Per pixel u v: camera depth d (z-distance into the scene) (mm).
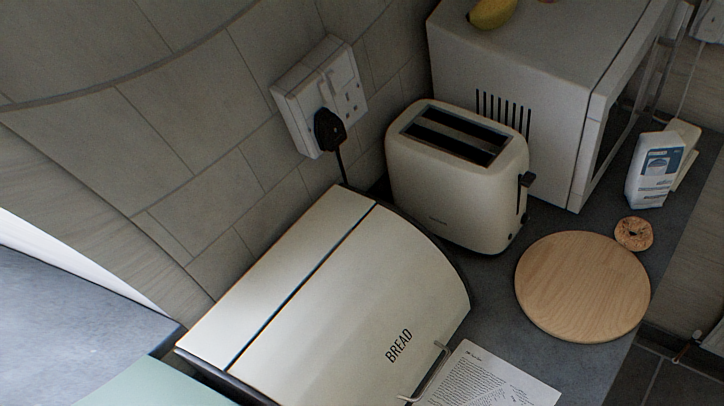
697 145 1099
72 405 552
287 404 588
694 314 1700
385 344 676
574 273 880
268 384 582
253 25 577
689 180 1043
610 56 763
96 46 490
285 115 629
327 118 640
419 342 727
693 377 1875
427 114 806
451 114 796
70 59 482
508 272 897
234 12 561
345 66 658
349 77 671
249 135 605
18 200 488
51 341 599
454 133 775
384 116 824
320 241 668
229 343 589
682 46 1034
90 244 525
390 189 930
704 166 1068
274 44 600
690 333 1797
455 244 899
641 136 875
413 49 820
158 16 515
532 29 779
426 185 799
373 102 782
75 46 483
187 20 531
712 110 1098
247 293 623
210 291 652
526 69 744
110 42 495
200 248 609
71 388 575
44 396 570
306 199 743
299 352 605
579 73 740
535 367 811
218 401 564
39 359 589
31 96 472
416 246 711
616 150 1027
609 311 848
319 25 645
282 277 637
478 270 894
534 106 791
